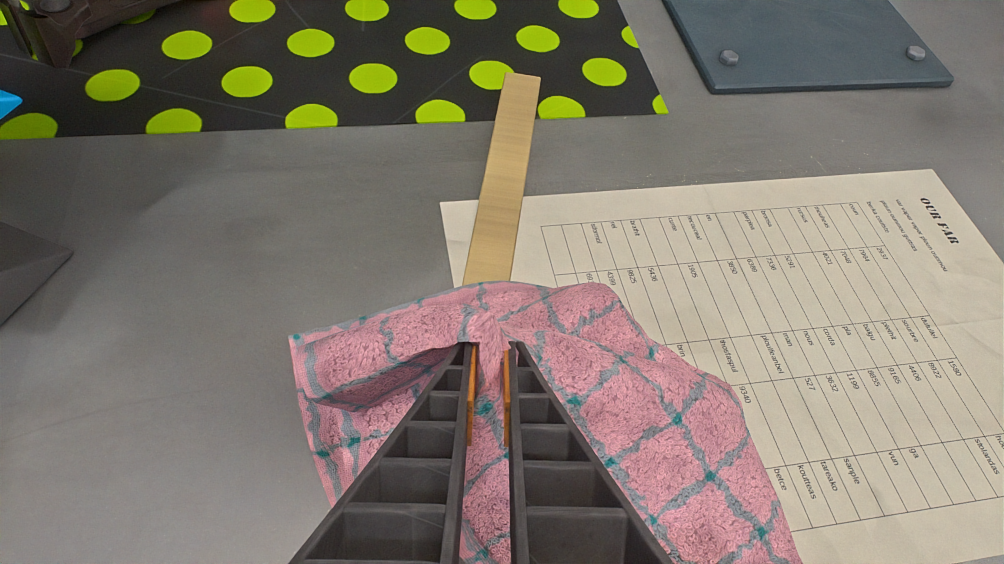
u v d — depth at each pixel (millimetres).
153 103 311
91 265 258
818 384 256
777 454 237
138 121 303
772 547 201
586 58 360
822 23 393
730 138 335
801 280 285
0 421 220
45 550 199
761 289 280
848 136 345
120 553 200
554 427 140
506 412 152
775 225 302
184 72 325
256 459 220
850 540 222
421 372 202
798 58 370
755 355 261
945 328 277
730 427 207
